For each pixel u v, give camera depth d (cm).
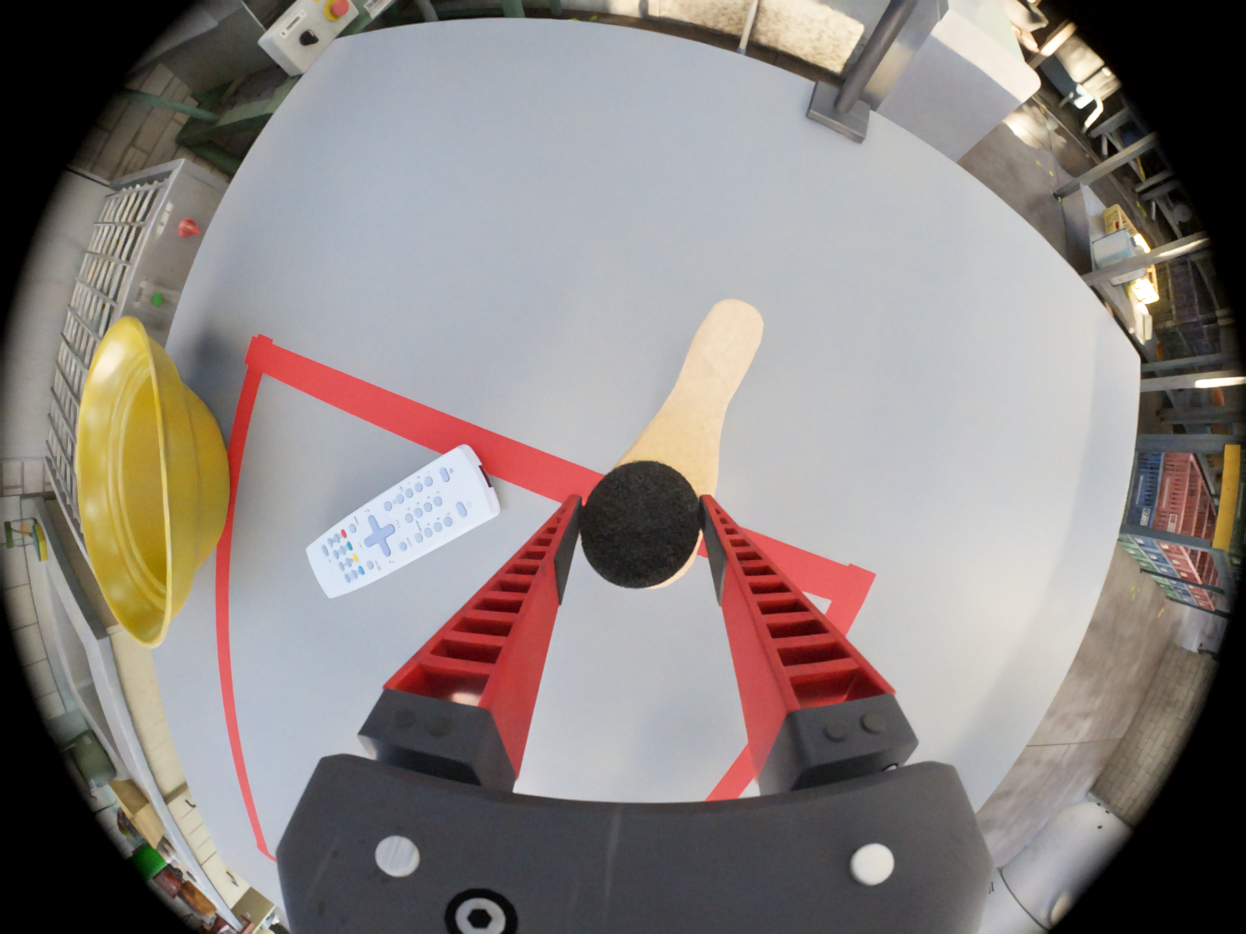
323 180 28.8
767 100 26.8
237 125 41.8
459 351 29.0
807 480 28.4
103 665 29.0
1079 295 25.7
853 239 27.3
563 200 28.1
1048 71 73.1
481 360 29.0
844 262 27.4
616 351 28.5
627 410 28.7
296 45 31.8
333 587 28.1
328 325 29.4
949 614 28.2
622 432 28.8
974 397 27.3
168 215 28.5
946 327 27.2
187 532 20.3
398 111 28.2
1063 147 91.9
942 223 26.6
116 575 21.1
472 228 28.5
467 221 28.5
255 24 23.3
